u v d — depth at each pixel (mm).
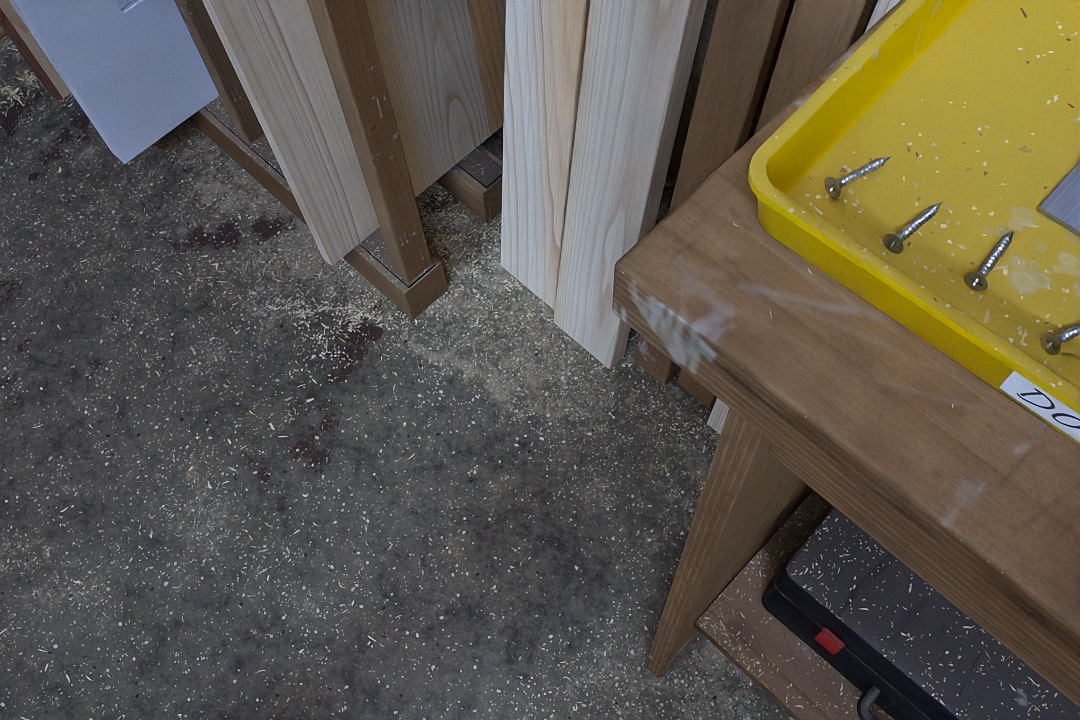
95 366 1401
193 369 1393
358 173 1282
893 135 414
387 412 1355
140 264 1473
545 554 1261
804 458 388
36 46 1428
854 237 393
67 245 1492
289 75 1094
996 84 423
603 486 1298
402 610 1237
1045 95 420
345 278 1450
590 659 1203
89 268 1473
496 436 1334
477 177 1423
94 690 1207
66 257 1483
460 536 1275
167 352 1407
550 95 1097
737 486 575
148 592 1257
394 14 1155
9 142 1582
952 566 359
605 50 969
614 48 958
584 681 1192
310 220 1273
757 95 912
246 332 1416
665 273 392
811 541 902
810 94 428
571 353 1384
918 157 408
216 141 1549
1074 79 423
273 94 1093
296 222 1496
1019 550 339
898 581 883
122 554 1280
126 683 1209
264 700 1195
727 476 576
